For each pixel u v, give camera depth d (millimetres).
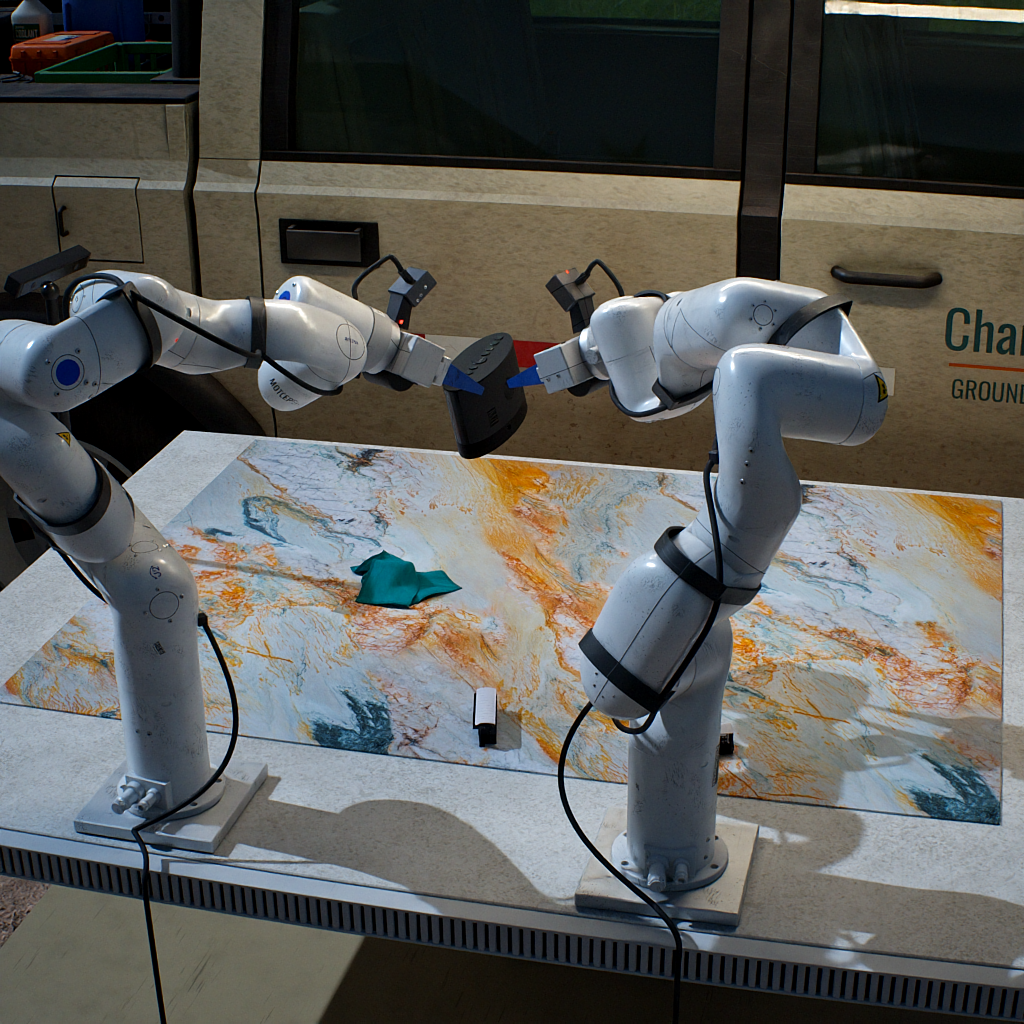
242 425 3405
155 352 1787
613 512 2820
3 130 3343
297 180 3202
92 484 1849
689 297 1795
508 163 3103
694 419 3169
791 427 1651
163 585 1905
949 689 2276
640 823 1869
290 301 1956
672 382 1877
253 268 3279
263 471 3004
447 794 2082
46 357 1720
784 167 3005
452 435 3323
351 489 2925
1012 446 3030
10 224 3378
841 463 3139
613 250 3082
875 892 1881
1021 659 2351
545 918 1860
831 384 1645
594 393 3197
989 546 2676
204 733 2025
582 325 2119
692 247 3042
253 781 2081
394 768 2137
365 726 2223
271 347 1923
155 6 4917
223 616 2509
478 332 3211
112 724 2240
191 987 2566
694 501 2855
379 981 2577
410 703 2275
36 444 1806
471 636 2442
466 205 3115
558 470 2985
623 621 1695
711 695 1809
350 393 3331
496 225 3119
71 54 4288
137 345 1780
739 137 2989
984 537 2707
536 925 1849
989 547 2673
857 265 2977
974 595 2525
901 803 2034
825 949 1797
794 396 1631
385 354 2109
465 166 3125
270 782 2111
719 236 3020
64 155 3323
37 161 3337
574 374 2093
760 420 1608
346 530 2775
